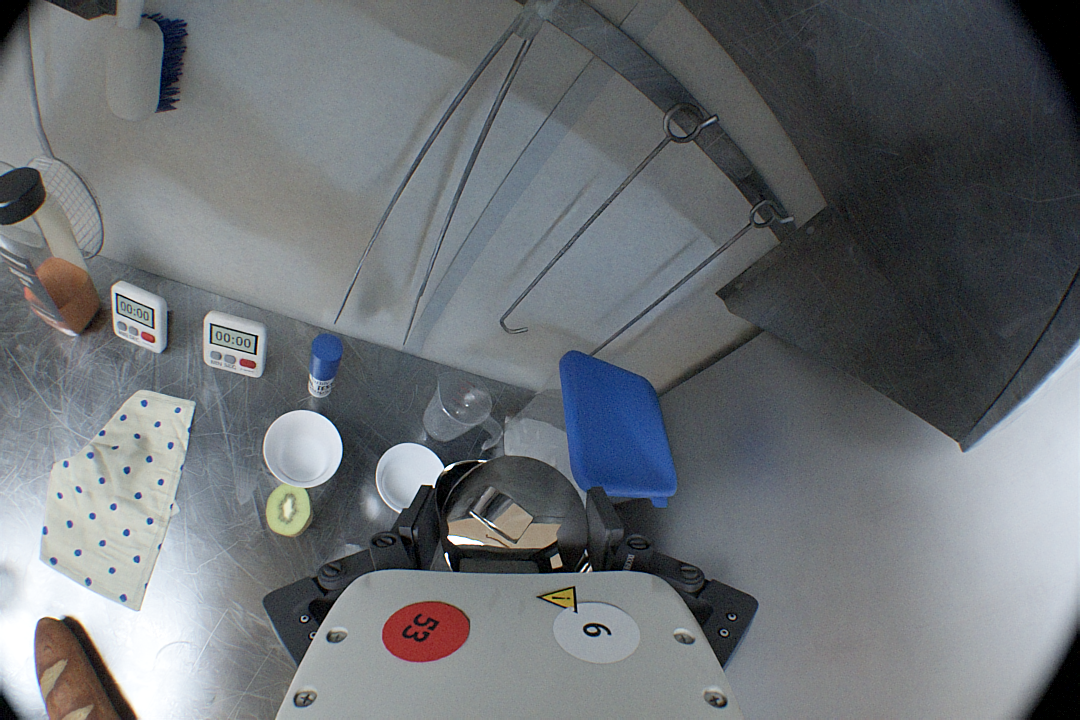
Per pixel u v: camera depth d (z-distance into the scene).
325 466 0.372
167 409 0.296
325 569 0.098
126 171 0.230
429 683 0.052
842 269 0.329
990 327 0.098
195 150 0.243
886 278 0.275
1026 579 0.113
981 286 0.092
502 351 0.574
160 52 0.135
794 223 0.365
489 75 0.243
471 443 0.527
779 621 0.354
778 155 0.293
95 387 0.244
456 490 0.154
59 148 0.167
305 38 0.191
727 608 0.087
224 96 0.210
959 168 0.065
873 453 0.326
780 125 0.264
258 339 0.352
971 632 0.145
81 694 0.090
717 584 0.099
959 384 0.185
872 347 0.285
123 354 0.281
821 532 0.356
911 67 0.055
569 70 0.242
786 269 0.400
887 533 0.279
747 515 0.460
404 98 0.253
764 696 0.317
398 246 0.390
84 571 0.163
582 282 0.456
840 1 0.059
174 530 0.249
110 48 0.105
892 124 0.092
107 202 0.248
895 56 0.058
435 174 0.320
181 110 0.205
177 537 0.248
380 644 0.061
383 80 0.236
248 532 0.299
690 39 0.210
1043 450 0.136
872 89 0.086
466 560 0.140
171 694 0.162
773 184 0.323
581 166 0.321
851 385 0.375
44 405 0.191
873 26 0.056
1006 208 0.050
